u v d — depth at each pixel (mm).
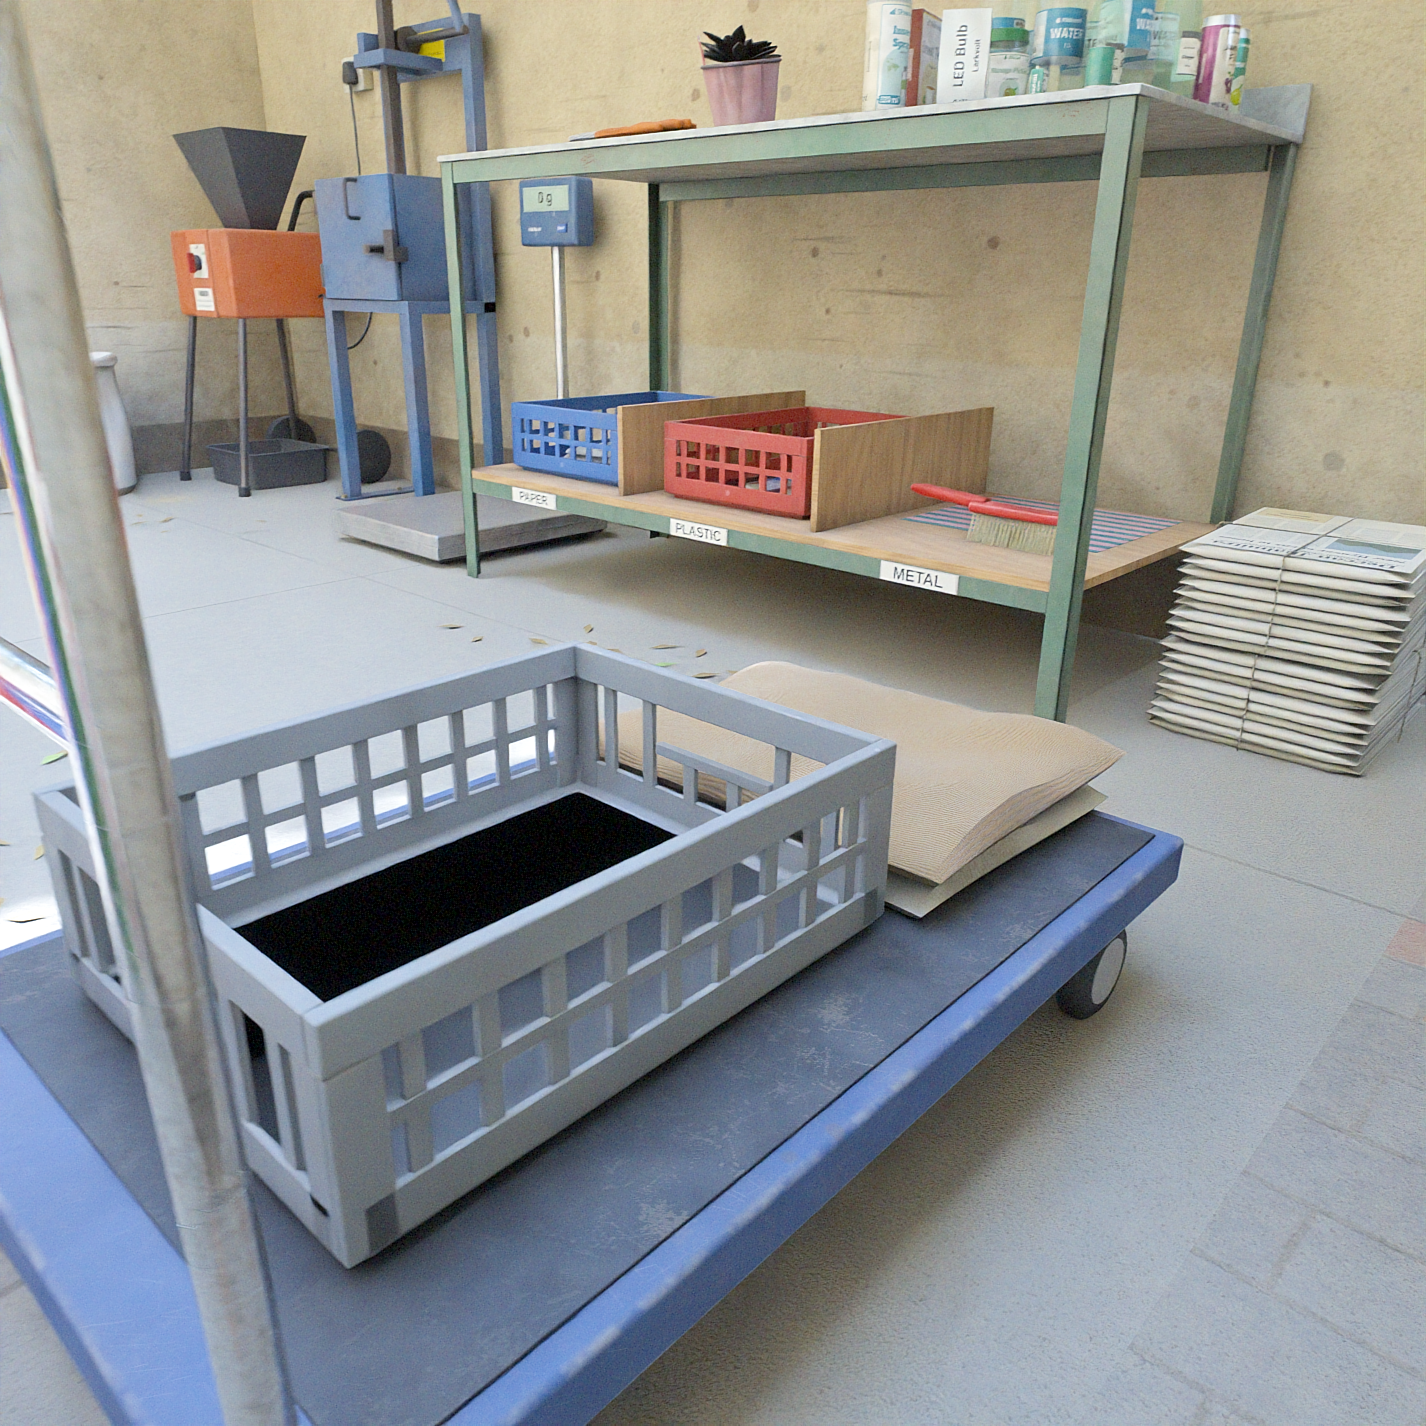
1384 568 1444
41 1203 578
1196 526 1930
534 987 736
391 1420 468
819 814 726
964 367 2234
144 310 3572
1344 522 1729
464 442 2370
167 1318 516
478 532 2475
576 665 980
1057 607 1548
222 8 3519
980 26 1497
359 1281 532
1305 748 1541
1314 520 1741
